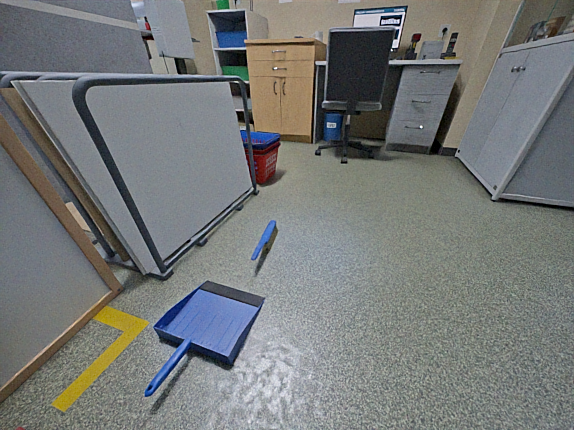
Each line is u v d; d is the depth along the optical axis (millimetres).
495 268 867
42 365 568
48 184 535
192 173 942
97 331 641
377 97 1581
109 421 478
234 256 906
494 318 689
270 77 2141
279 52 2006
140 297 738
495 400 516
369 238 1016
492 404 510
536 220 1160
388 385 536
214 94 1025
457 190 1454
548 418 492
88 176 603
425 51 1910
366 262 886
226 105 1111
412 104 1906
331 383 538
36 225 527
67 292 606
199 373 553
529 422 485
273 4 2279
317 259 897
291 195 1370
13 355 517
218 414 488
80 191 693
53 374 551
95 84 508
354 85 1548
